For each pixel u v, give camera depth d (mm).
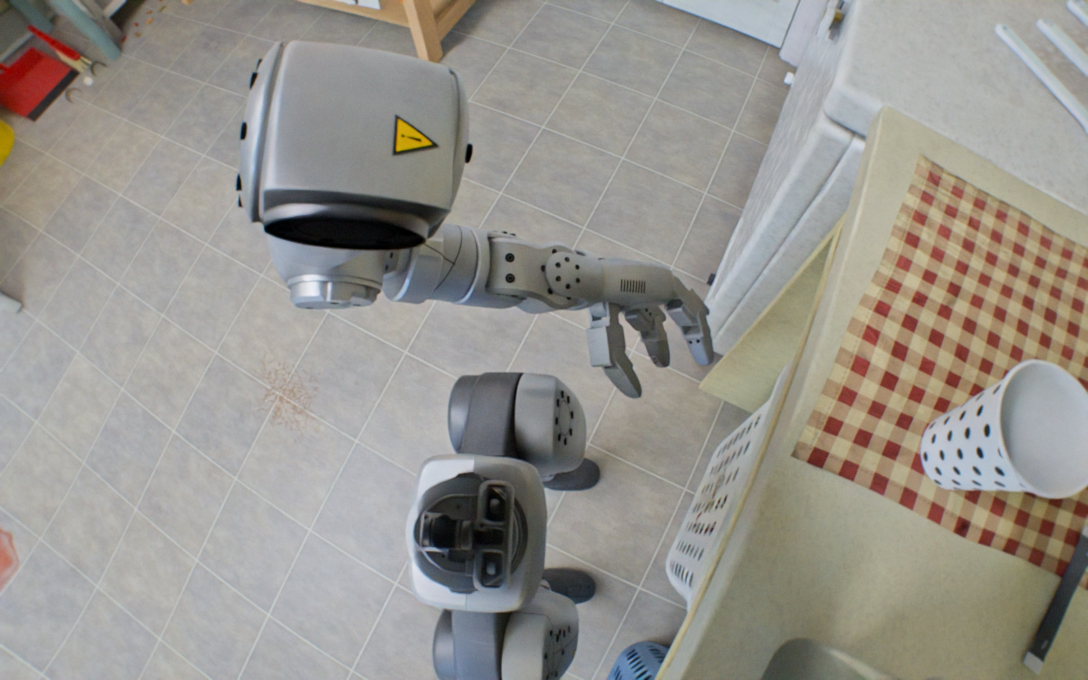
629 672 884
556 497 1212
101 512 1186
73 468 1220
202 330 1334
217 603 1129
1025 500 332
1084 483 243
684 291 549
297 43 174
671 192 1434
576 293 484
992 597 315
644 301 528
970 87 510
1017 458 304
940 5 550
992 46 531
